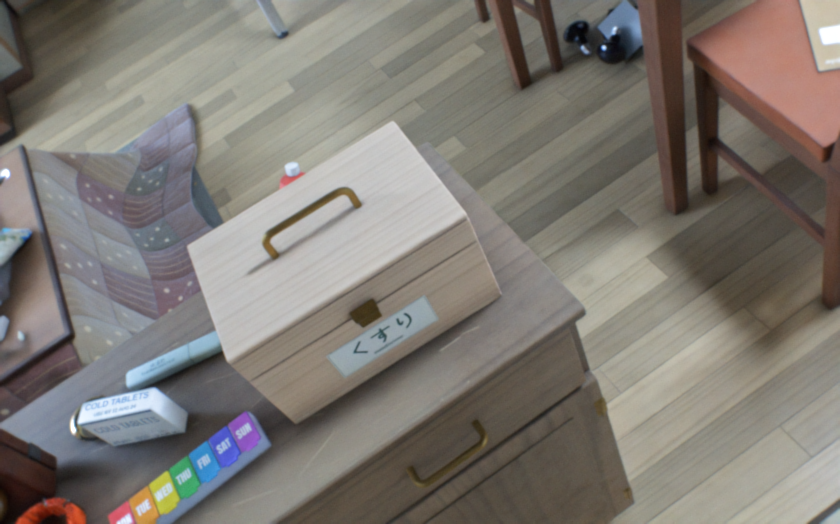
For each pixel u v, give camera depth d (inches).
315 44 100.87
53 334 60.73
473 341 31.75
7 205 74.12
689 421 55.37
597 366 60.29
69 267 67.98
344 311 28.72
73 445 35.47
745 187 65.80
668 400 56.80
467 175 77.42
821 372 54.41
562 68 82.07
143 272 79.04
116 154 90.94
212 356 35.95
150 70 110.95
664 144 59.62
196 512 31.18
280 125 92.74
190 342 36.95
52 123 111.04
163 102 104.57
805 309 57.55
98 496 33.27
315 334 28.85
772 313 58.21
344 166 31.98
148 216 89.01
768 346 56.78
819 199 62.73
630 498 48.72
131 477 33.30
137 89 108.93
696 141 70.47
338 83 94.00
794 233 61.63
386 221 29.28
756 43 52.19
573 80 80.69
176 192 90.12
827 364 54.61
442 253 29.05
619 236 66.96
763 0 54.44
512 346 31.00
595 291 64.43
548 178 73.65
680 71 53.97
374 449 30.25
